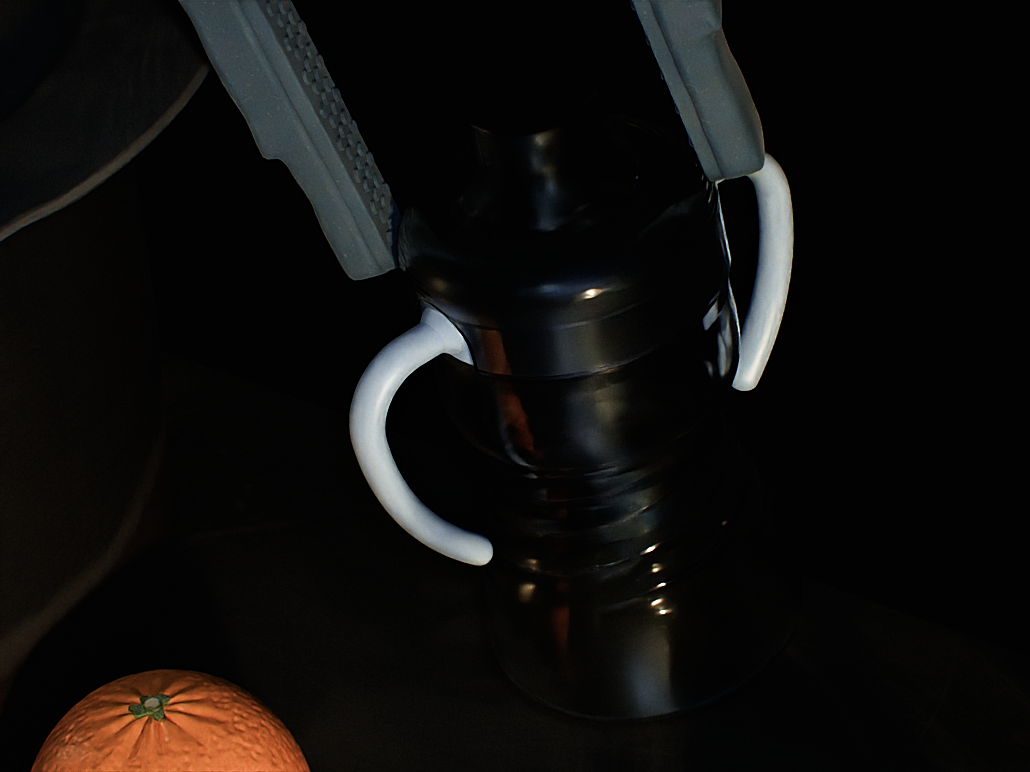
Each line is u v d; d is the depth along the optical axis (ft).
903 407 7.629
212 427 2.510
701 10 1.751
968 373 7.872
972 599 6.912
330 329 8.096
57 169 1.807
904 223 8.452
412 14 9.808
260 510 2.401
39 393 1.944
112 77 1.917
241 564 2.337
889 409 7.624
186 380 2.576
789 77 9.280
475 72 9.414
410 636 2.248
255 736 1.879
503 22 9.722
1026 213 8.468
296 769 1.899
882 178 8.687
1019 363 7.889
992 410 7.597
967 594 6.930
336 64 9.511
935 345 7.889
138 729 1.861
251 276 8.365
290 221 8.630
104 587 2.082
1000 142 8.845
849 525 7.190
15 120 1.869
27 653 2.007
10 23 2.042
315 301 8.229
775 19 8.496
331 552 2.346
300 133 1.824
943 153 8.802
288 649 2.240
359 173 1.864
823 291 8.157
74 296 1.966
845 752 2.107
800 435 7.539
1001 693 2.154
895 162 8.768
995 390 7.797
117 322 2.045
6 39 2.020
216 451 2.478
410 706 2.175
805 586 2.277
